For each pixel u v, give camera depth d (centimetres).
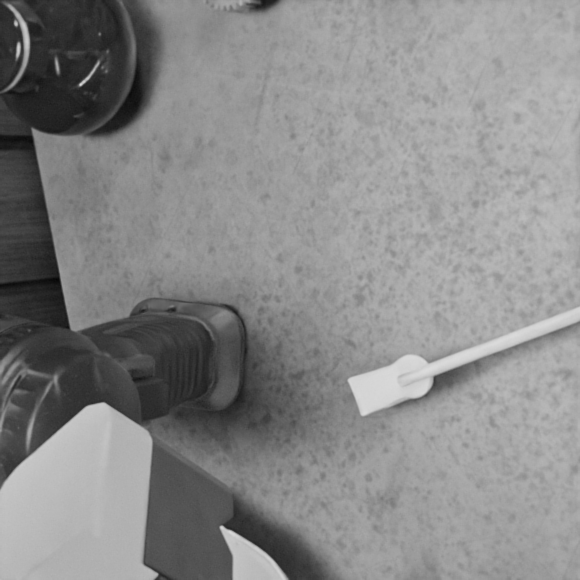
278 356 67.5
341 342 65.2
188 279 70.4
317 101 64.8
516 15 58.4
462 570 62.4
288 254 66.6
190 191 69.9
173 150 70.3
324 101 64.6
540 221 58.6
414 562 63.9
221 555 10.7
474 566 62.0
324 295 65.6
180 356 63.7
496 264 60.0
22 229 86.5
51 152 75.4
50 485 10.8
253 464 69.0
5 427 49.4
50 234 88.5
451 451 62.2
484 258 60.4
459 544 62.4
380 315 63.8
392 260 63.1
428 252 62.0
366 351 64.4
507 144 59.2
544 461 59.5
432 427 62.7
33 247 86.8
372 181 63.4
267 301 67.6
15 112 69.4
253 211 67.6
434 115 61.2
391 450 64.1
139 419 53.4
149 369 58.5
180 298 70.9
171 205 70.7
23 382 49.8
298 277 66.4
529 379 59.6
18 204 86.8
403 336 63.2
